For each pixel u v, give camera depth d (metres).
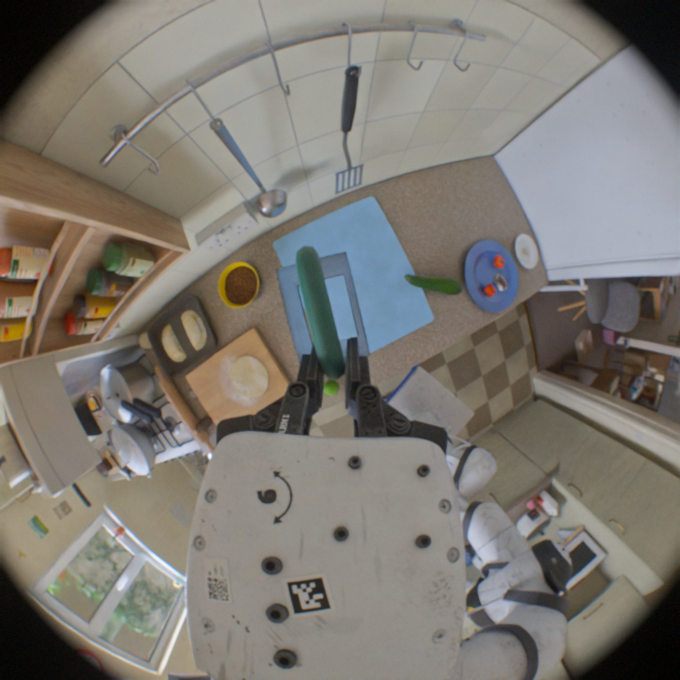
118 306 0.306
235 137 0.217
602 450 0.700
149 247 0.319
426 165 0.564
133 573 0.484
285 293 0.169
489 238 0.622
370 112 0.268
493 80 0.175
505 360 1.655
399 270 0.635
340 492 0.059
